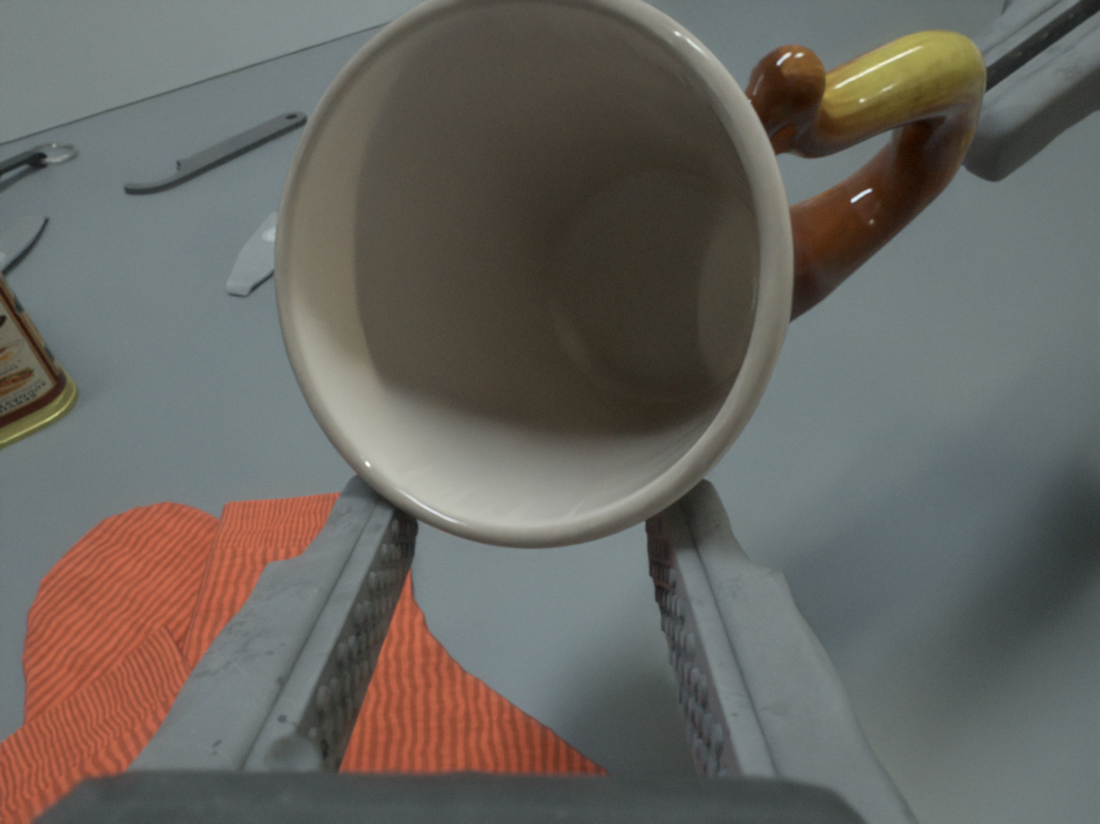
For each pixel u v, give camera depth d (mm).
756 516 313
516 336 193
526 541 118
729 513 315
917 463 329
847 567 294
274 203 517
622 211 205
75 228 506
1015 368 368
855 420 349
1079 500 311
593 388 207
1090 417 343
